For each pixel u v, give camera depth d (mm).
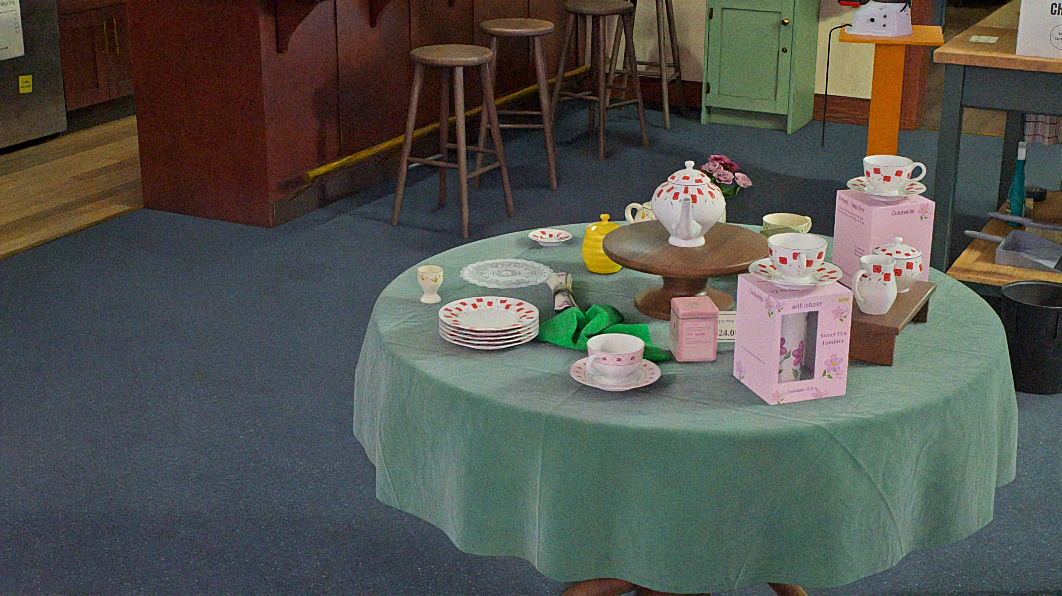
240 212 5980
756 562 2357
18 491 3805
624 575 2375
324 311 5052
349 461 3976
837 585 2360
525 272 2989
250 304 5114
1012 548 3550
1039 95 4462
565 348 2610
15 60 6953
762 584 3391
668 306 2755
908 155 7079
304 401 4345
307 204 6118
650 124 7657
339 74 6188
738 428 2301
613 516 2350
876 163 2904
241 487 3832
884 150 5353
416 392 2519
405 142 5890
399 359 2571
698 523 2308
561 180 6633
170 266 5492
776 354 2357
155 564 3464
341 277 5383
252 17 5685
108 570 3438
